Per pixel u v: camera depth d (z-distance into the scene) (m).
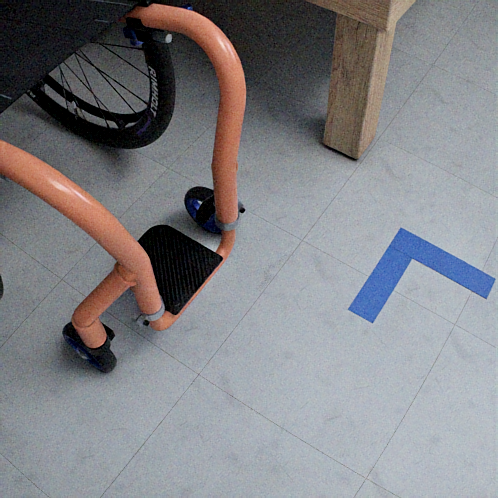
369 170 1.146
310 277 1.017
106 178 1.153
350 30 0.922
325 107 1.247
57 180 0.546
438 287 0.997
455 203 1.097
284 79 1.300
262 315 0.979
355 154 1.139
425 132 1.202
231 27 1.418
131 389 0.912
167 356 0.943
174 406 0.895
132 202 1.118
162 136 1.211
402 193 1.113
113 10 0.692
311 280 1.013
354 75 0.992
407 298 0.988
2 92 0.616
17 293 1.013
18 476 0.828
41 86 1.203
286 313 0.980
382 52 0.953
